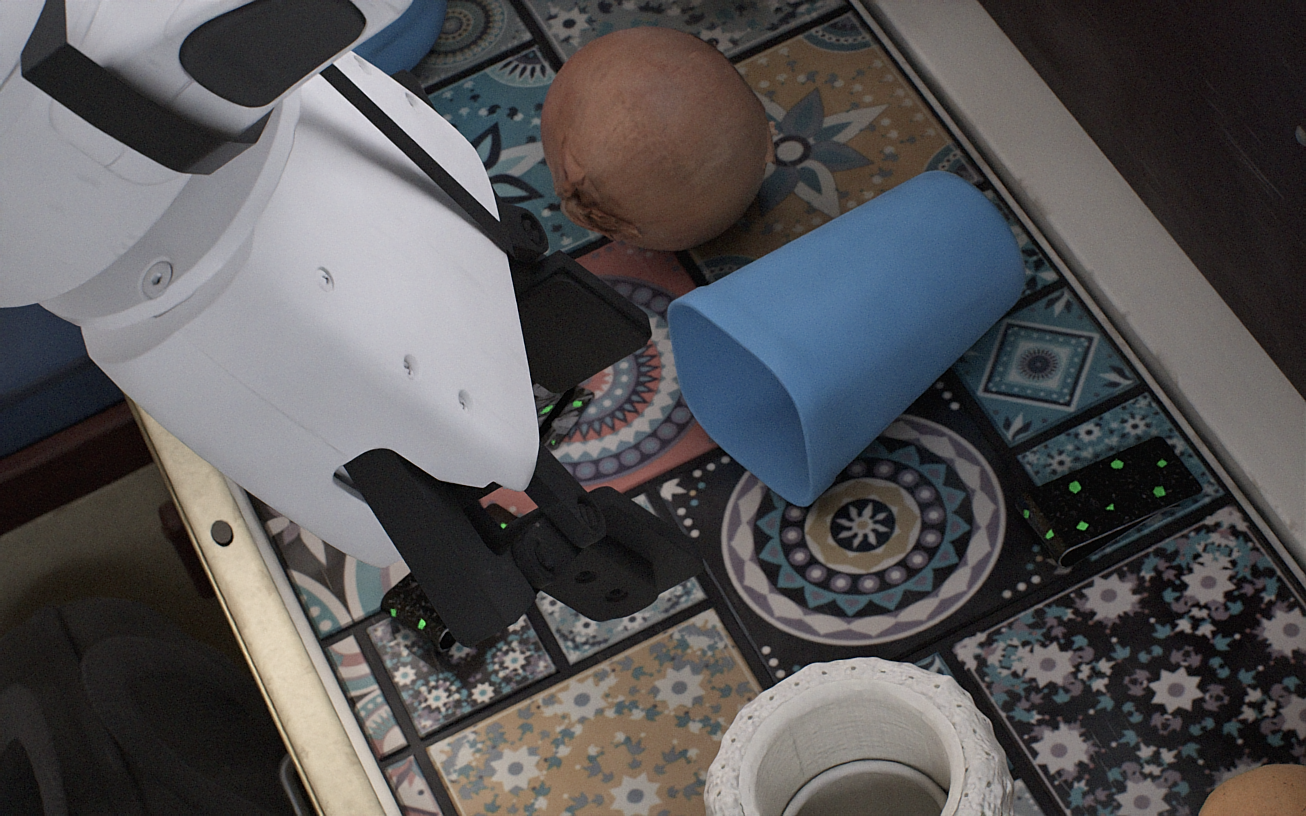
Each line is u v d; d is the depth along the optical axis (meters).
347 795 0.876
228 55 0.541
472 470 0.630
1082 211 0.982
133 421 1.520
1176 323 0.947
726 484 0.940
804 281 0.907
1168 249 0.966
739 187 0.963
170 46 0.535
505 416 0.638
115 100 0.532
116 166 0.548
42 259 0.560
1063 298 0.961
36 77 0.526
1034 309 0.961
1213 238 0.919
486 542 0.670
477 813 0.883
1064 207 0.984
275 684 0.905
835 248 0.916
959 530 0.914
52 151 0.542
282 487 0.623
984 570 0.903
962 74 1.029
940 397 0.946
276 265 0.586
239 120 0.553
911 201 0.929
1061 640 0.883
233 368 0.593
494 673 0.912
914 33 1.045
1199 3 0.842
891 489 0.928
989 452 0.930
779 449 0.942
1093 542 0.900
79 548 1.566
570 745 0.891
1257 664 0.866
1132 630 0.881
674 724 0.890
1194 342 0.941
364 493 0.628
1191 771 0.849
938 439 0.936
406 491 0.625
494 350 0.646
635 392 0.969
